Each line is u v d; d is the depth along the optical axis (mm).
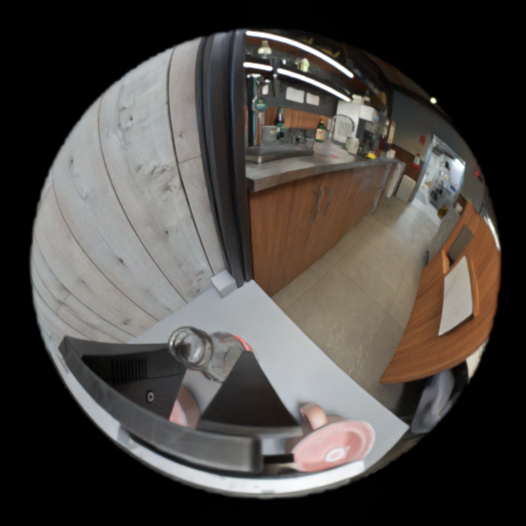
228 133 131
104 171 82
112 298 170
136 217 146
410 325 889
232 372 51
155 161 122
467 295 295
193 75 66
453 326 322
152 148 109
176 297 281
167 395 58
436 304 664
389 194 2329
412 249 1560
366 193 1197
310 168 471
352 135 1044
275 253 751
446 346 321
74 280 101
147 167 120
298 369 241
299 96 720
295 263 1012
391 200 2452
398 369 620
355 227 1727
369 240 1595
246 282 354
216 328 286
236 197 194
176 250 221
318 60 365
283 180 434
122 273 168
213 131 114
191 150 143
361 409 174
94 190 84
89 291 130
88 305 133
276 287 1056
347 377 224
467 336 181
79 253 99
